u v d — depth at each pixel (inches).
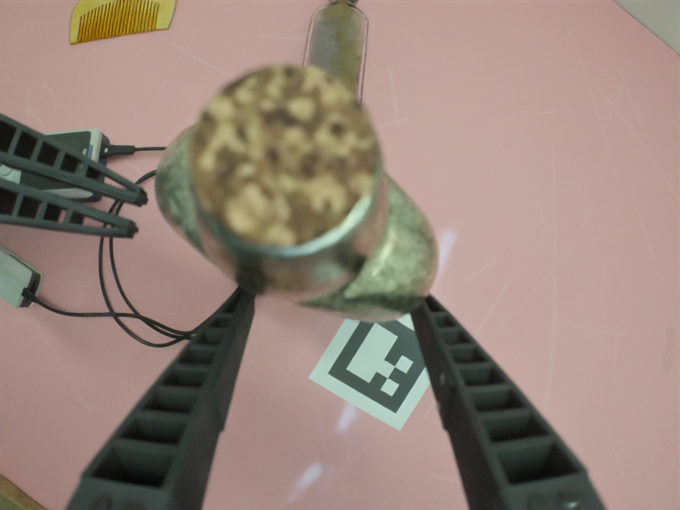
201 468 3.42
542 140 13.92
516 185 13.66
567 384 13.14
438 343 4.78
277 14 13.65
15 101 12.62
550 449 3.19
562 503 2.51
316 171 1.99
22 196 4.76
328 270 3.19
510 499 2.63
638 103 14.57
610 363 13.34
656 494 13.02
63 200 4.93
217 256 3.28
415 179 13.40
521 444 3.18
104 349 12.13
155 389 3.82
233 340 4.84
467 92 13.87
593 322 13.43
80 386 11.93
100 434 11.83
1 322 11.86
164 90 13.08
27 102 12.66
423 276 4.49
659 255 13.94
